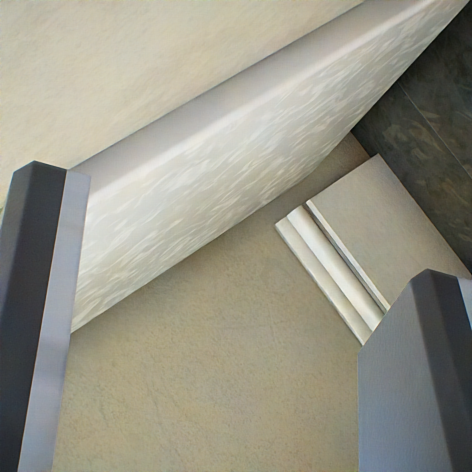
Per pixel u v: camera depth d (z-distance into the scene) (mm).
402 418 133
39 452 97
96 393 1103
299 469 1146
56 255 118
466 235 1258
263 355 1180
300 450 1154
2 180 593
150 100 647
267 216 1244
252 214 1239
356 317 1225
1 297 111
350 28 782
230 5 589
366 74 907
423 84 1187
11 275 113
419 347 134
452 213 1258
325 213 1250
